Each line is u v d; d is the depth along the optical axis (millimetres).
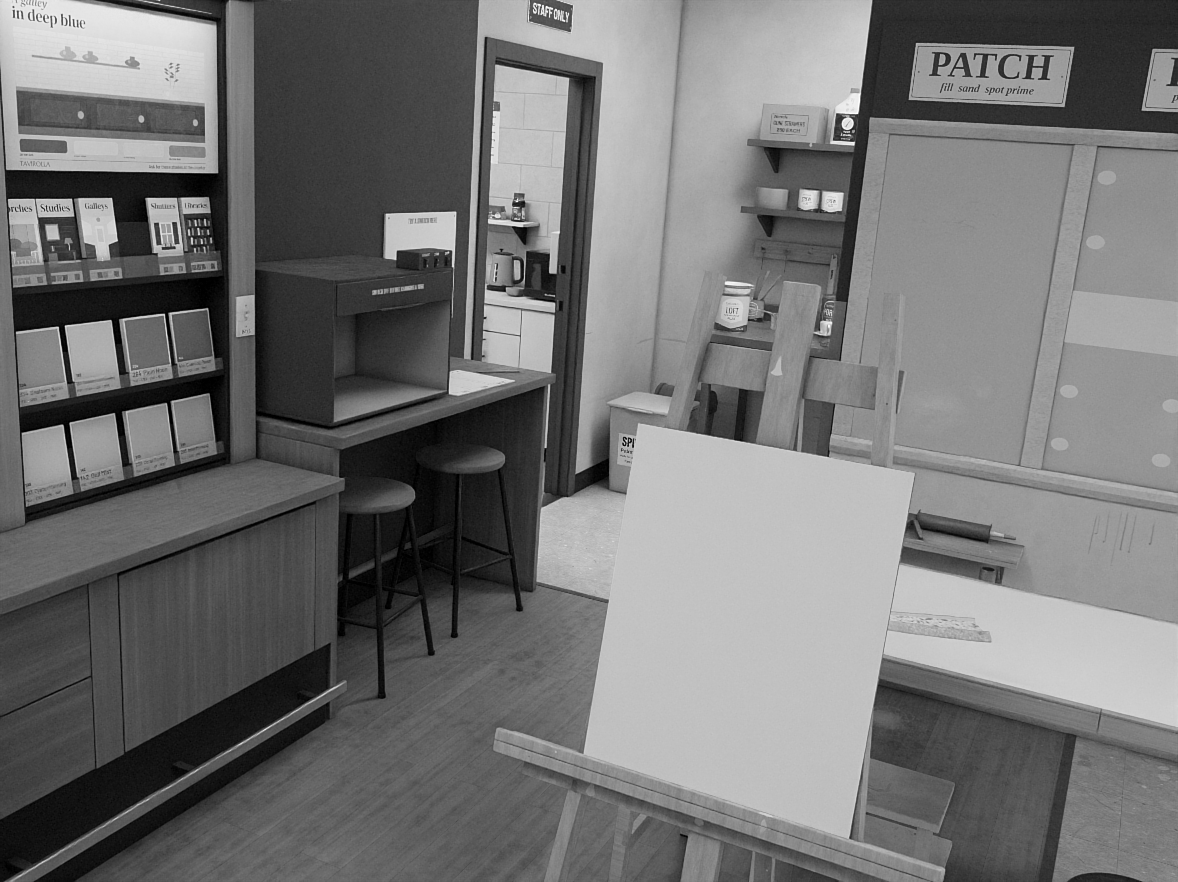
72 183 2779
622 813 2504
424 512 4682
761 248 6148
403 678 3789
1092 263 3443
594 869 2857
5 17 2471
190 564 2794
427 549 4745
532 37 4803
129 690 2684
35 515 2744
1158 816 3281
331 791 3113
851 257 3860
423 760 3300
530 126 6675
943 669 2110
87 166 2722
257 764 3210
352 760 3273
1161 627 2386
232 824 2935
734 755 1615
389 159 4071
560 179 6655
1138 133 3301
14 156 2547
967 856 3023
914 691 3941
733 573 1620
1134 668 2173
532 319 6277
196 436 3219
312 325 3270
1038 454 3609
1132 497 3503
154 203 2967
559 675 3890
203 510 2896
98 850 2725
